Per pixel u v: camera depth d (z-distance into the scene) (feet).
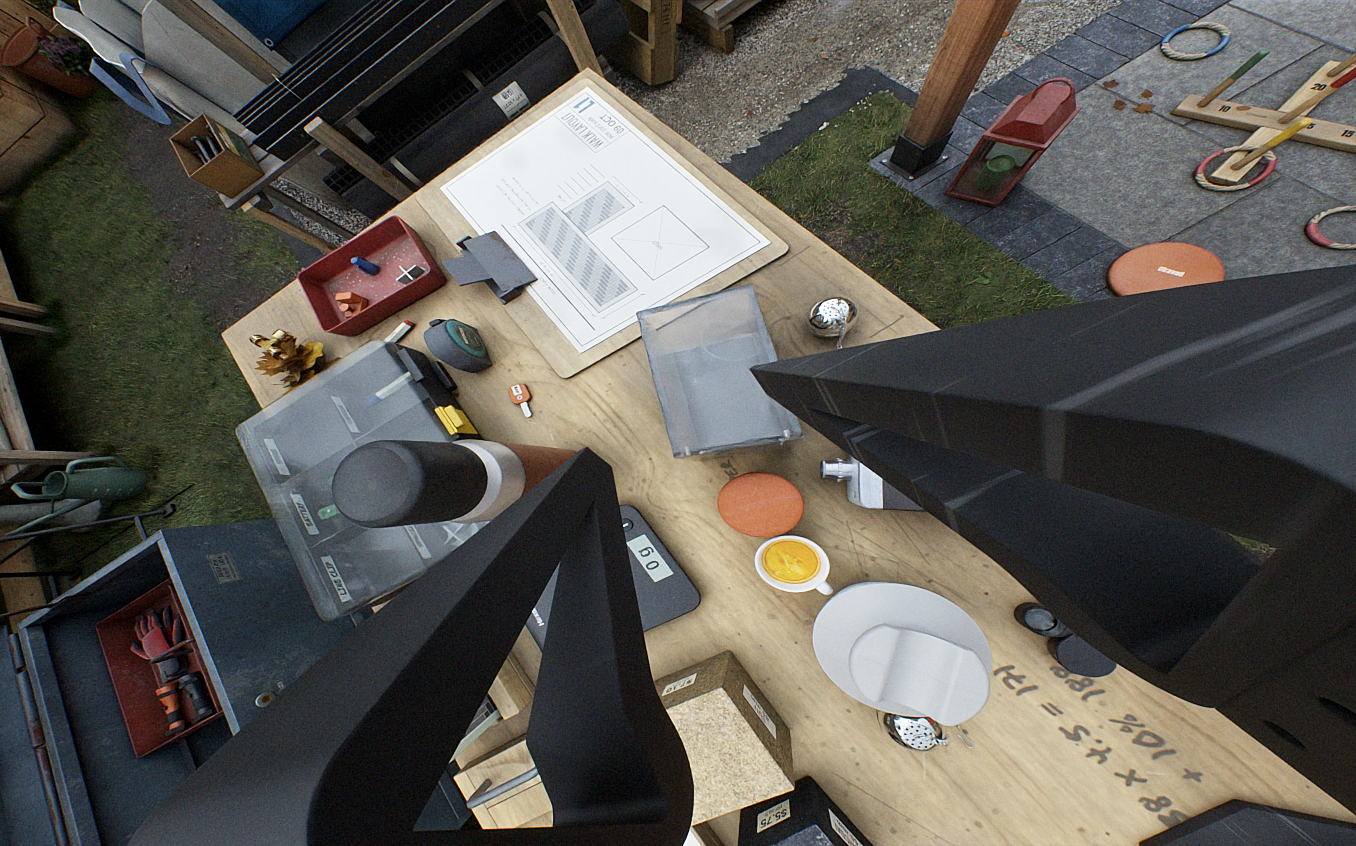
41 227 8.350
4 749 3.444
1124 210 3.776
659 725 0.196
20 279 8.244
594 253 1.780
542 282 1.821
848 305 1.337
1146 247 3.619
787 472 1.463
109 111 8.485
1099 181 3.864
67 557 6.524
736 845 1.314
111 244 7.651
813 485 1.435
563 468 0.278
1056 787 1.152
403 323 1.954
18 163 8.523
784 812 1.206
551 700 0.198
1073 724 1.165
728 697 1.156
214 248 6.907
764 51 4.973
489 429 1.791
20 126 8.111
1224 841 1.034
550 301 1.794
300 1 3.760
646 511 1.563
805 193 4.513
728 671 1.270
